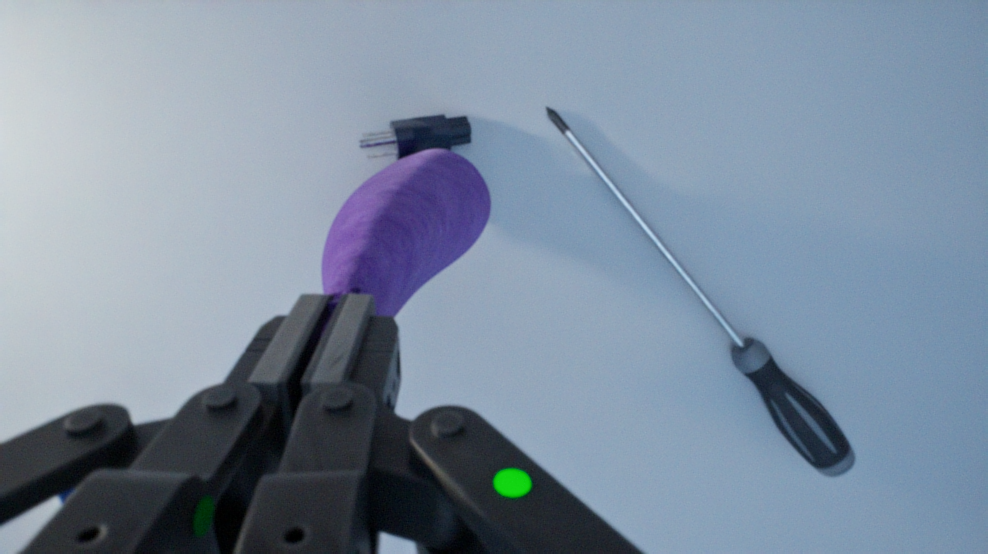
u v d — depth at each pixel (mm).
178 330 351
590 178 366
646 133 366
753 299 388
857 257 392
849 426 408
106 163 335
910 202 391
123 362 350
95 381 350
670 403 391
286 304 356
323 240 354
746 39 365
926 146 387
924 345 406
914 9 374
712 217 378
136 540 62
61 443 82
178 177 340
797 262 388
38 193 333
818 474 410
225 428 87
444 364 371
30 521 356
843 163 382
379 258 162
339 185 351
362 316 121
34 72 325
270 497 69
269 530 64
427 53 346
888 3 372
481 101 353
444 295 366
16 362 344
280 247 351
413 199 215
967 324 408
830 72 374
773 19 365
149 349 351
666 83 363
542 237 368
